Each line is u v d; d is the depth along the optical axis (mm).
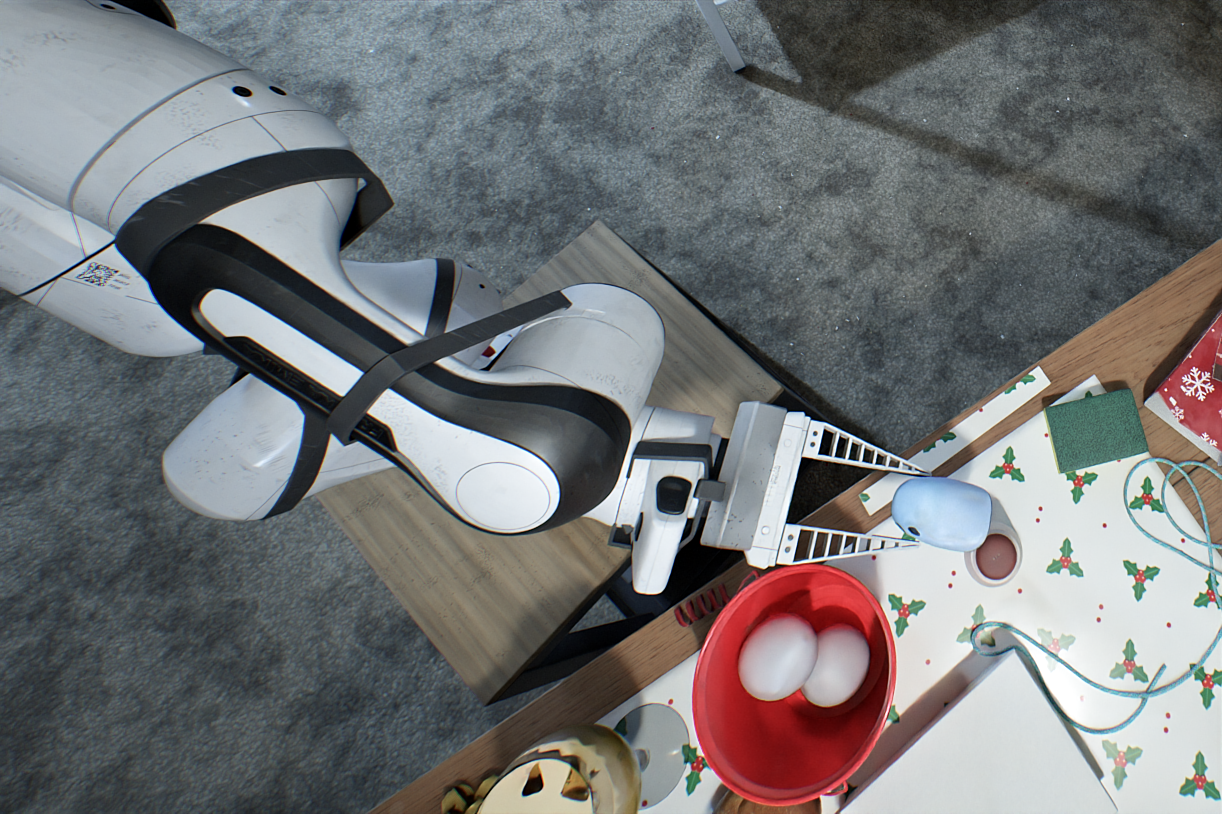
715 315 1531
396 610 1354
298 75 1847
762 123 1839
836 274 1673
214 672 1304
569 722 685
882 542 612
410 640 1335
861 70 1921
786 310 1631
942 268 1689
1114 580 755
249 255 378
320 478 613
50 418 1475
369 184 486
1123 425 792
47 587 1349
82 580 1356
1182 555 765
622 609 1252
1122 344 864
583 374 452
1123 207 1776
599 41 1928
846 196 1760
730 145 1808
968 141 1839
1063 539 770
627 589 1255
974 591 745
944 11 2019
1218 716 707
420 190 1722
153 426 1475
